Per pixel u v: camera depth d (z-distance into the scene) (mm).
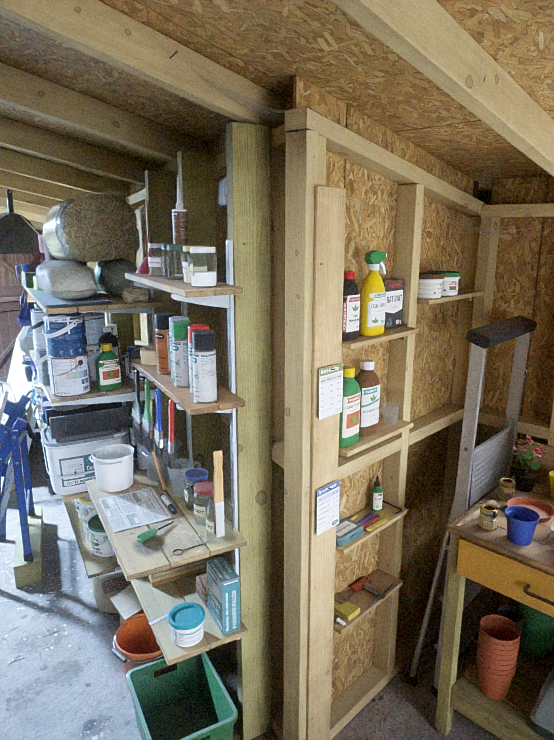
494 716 1853
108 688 2218
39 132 2280
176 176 2276
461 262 2230
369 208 1735
